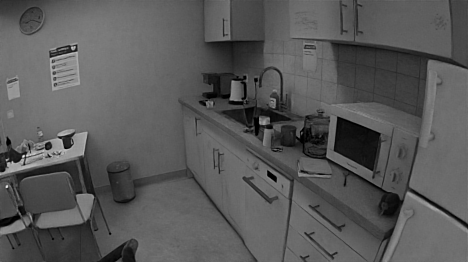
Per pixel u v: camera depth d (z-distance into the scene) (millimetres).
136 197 2743
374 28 890
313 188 1066
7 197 1320
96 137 2539
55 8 1810
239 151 1733
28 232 2092
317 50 1663
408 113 1085
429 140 522
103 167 2689
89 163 2603
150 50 2429
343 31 1024
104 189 2779
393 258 714
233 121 1848
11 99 1955
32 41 1840
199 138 2439
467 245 454
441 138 512
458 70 413
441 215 539
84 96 2326
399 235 631
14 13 1597
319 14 1151
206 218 2414
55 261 1800
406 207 655
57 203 1440
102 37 2168
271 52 2154
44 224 1538
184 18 2424
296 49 1857
